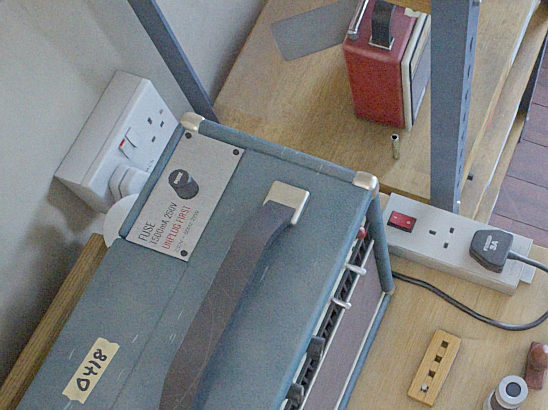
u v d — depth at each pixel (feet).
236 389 1.621
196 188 1.783
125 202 2.308
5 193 2.202
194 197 1.791
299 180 1.791
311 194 1.778
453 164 2.546
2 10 1.977
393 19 2.620
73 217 2.544
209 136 1.846
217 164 1.820
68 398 1.618
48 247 2.473
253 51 3.164
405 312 2.705
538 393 2.601
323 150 3.007
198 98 2.830
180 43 2.822
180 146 1.837
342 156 2.997
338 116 3.059
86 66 2.354
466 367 2.634
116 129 2.426
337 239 1.739
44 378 1.633
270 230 1.641
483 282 2.695
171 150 1.824
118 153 2.451
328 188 1.783
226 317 1.559
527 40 4.668
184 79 2.720
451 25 1.844
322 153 3.002
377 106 2.890
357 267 1.866
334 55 3.157
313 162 1.807
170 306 1.685
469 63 2.051
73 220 2.550
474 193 4.319
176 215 1.775
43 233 2.424
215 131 1.837
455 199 2.885
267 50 3.166
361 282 2.192
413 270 2.760
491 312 2.703
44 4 2.107
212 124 1.845
